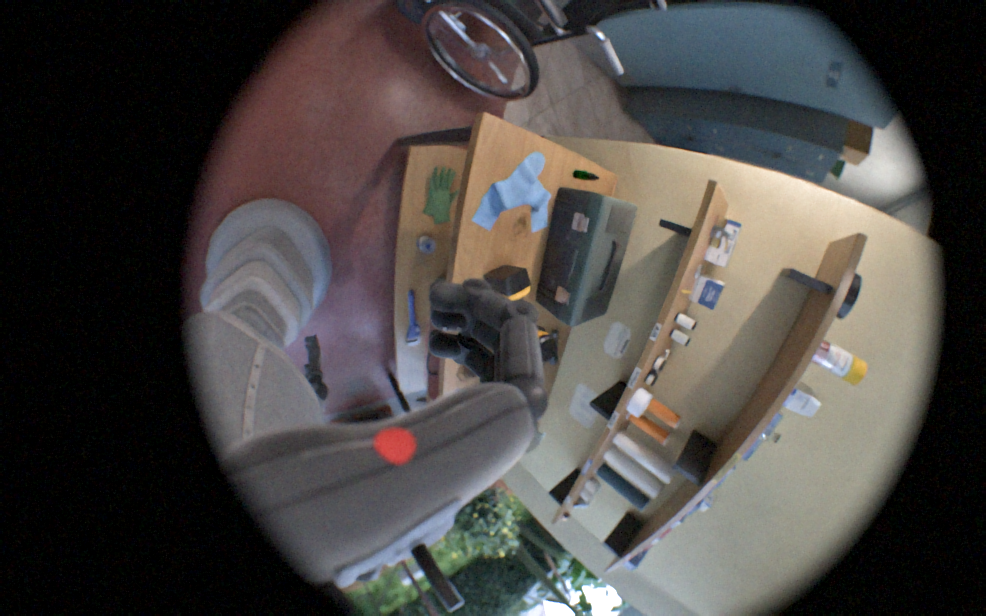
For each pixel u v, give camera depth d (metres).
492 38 1.066
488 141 0.529
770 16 0.599
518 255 0.750
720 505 0.750
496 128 0.527
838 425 0.506
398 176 1.113
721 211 0.647
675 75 1.449
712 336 0.775
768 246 0.640
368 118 0.883
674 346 0.864
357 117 0.846
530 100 1.429
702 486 0.582
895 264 0.395
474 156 0.524
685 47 1.096
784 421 0.622
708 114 1.615
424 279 1.279
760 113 1.369
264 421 0.249
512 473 1.651
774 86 1.069
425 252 1.159
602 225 0.679
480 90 1.103
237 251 0.495
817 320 0.420
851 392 0.487
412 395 1.721
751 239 0.671
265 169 0.647
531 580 4.763
